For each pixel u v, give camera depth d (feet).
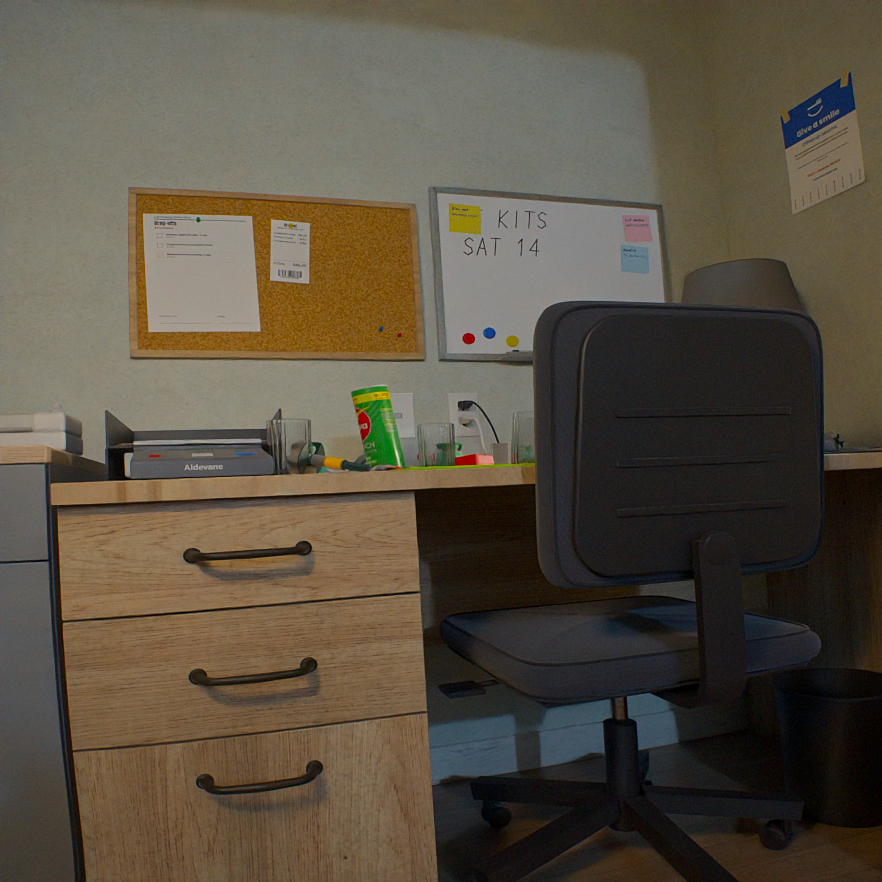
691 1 6.227
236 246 4.879
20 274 4.523
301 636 2.852
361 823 2.853
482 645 3.508
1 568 2.862
